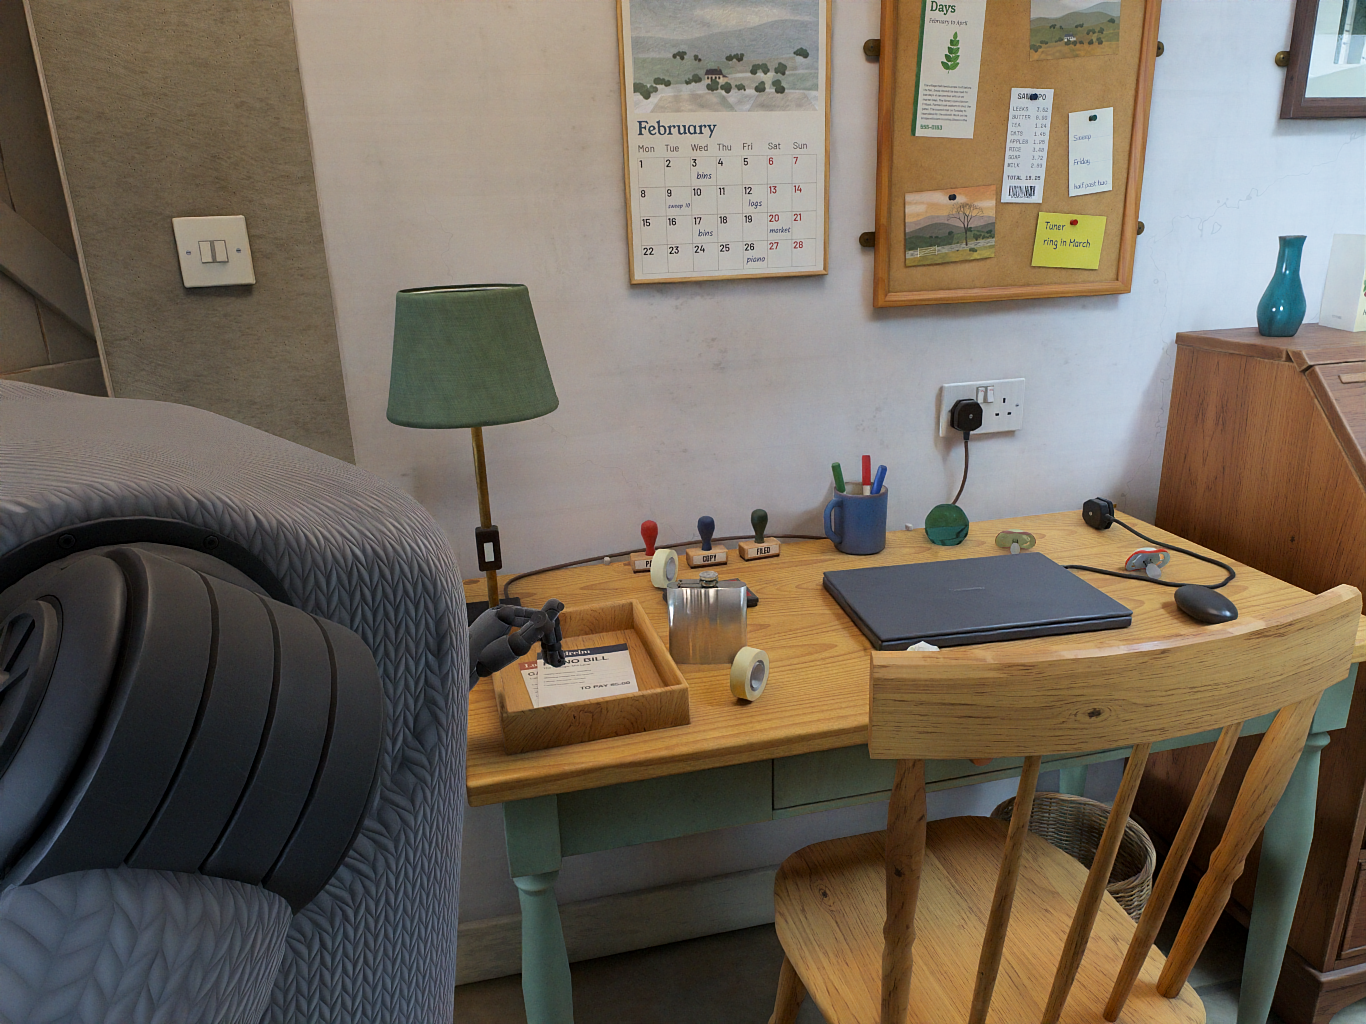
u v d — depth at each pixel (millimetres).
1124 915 1075
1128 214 1461
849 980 999
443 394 1062
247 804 254
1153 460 1625
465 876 1553
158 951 236
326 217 1218
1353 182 1555
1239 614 1170
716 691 1027
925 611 1155
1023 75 1366
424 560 404
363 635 385
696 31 1250
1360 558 1264
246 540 345
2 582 294
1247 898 1523
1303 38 1433
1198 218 1509
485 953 1585
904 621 1129
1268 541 1411
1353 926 1377
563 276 1309
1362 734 1288
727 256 1347
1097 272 1486
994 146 1387
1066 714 693
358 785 279
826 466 1486
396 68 1188
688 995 1557
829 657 1097
